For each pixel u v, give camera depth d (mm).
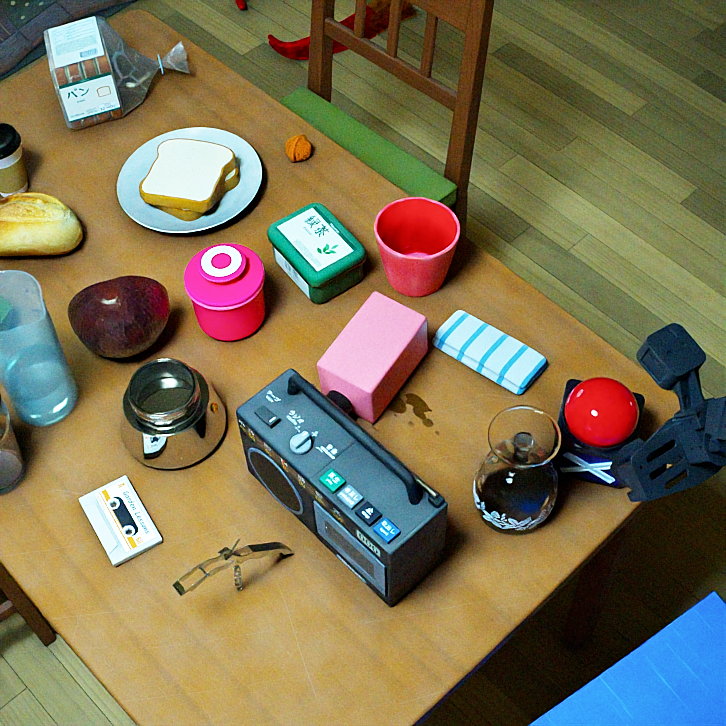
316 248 1478
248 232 1578
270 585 1276
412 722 1182
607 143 2654
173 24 2951
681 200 2545
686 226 2500
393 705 1193
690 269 2428
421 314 1382
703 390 2249
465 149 1947
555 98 2746
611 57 2836
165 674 1216
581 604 1807
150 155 1647
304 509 1272
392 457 1165
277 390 1260
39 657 1955
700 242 2472
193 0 3010
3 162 1557
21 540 1313
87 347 1472
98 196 1628
